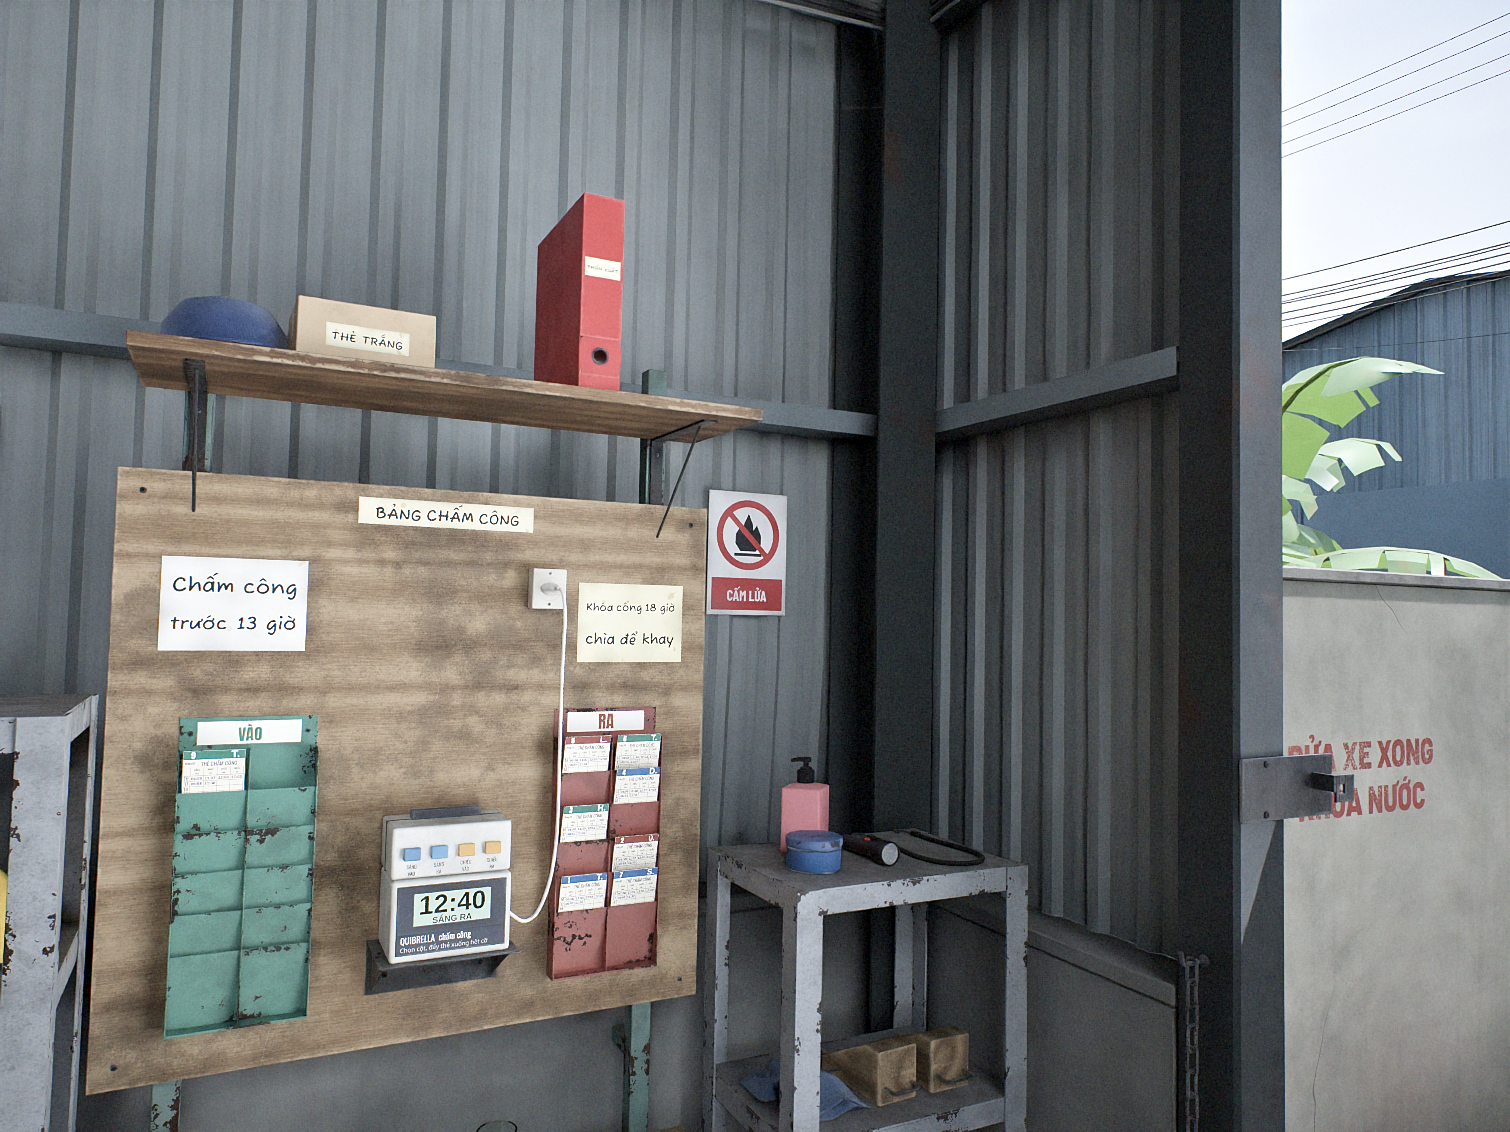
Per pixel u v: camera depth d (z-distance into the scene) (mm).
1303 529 6046
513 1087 1975
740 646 2355
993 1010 2098
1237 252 1663
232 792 1614
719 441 2335
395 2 2035
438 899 1646
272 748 1673
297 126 1959
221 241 1893
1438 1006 3345
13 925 1223
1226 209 1679
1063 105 2176
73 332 1688
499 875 1694
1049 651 2135
